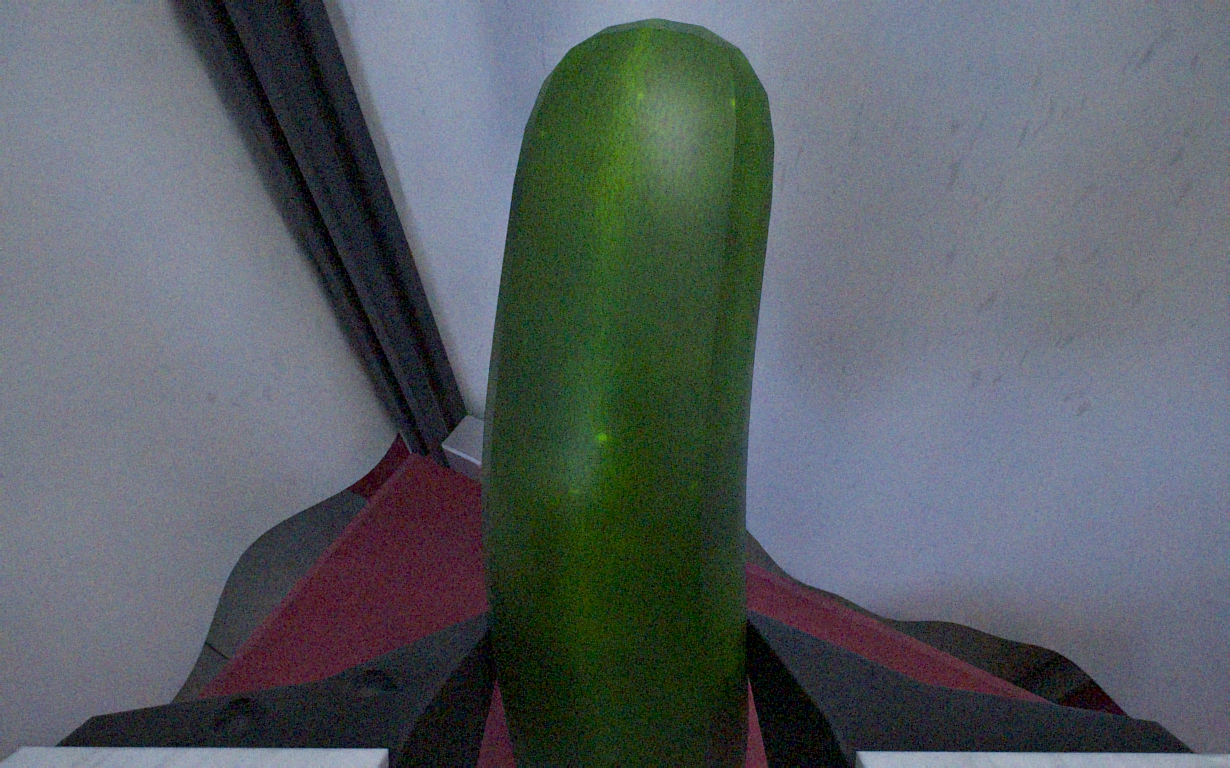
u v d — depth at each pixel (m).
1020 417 0.204
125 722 0.072
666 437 0.085
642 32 0.084
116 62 0.209
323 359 0.334
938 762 0.062
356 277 0.281
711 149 0.082
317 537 1.293
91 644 0.268
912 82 0.165
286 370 0.316
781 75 0.188
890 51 0.166
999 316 0.186
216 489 0.333
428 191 0.284
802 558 0.330
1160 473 0.209
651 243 0.082
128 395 0.274
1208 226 0.143
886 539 0.286
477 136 0.269
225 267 0.268
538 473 0.088
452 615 0.341
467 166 0.279
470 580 0.353
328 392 0.345
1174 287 0.156
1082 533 0.244
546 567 0.090
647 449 0.084
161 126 0.227
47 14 0.190
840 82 0.180
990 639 0.534
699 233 0.083
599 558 0.087
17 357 0.233
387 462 0.994
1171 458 0.203
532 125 0.090
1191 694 0.269
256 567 1.255
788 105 0.193
